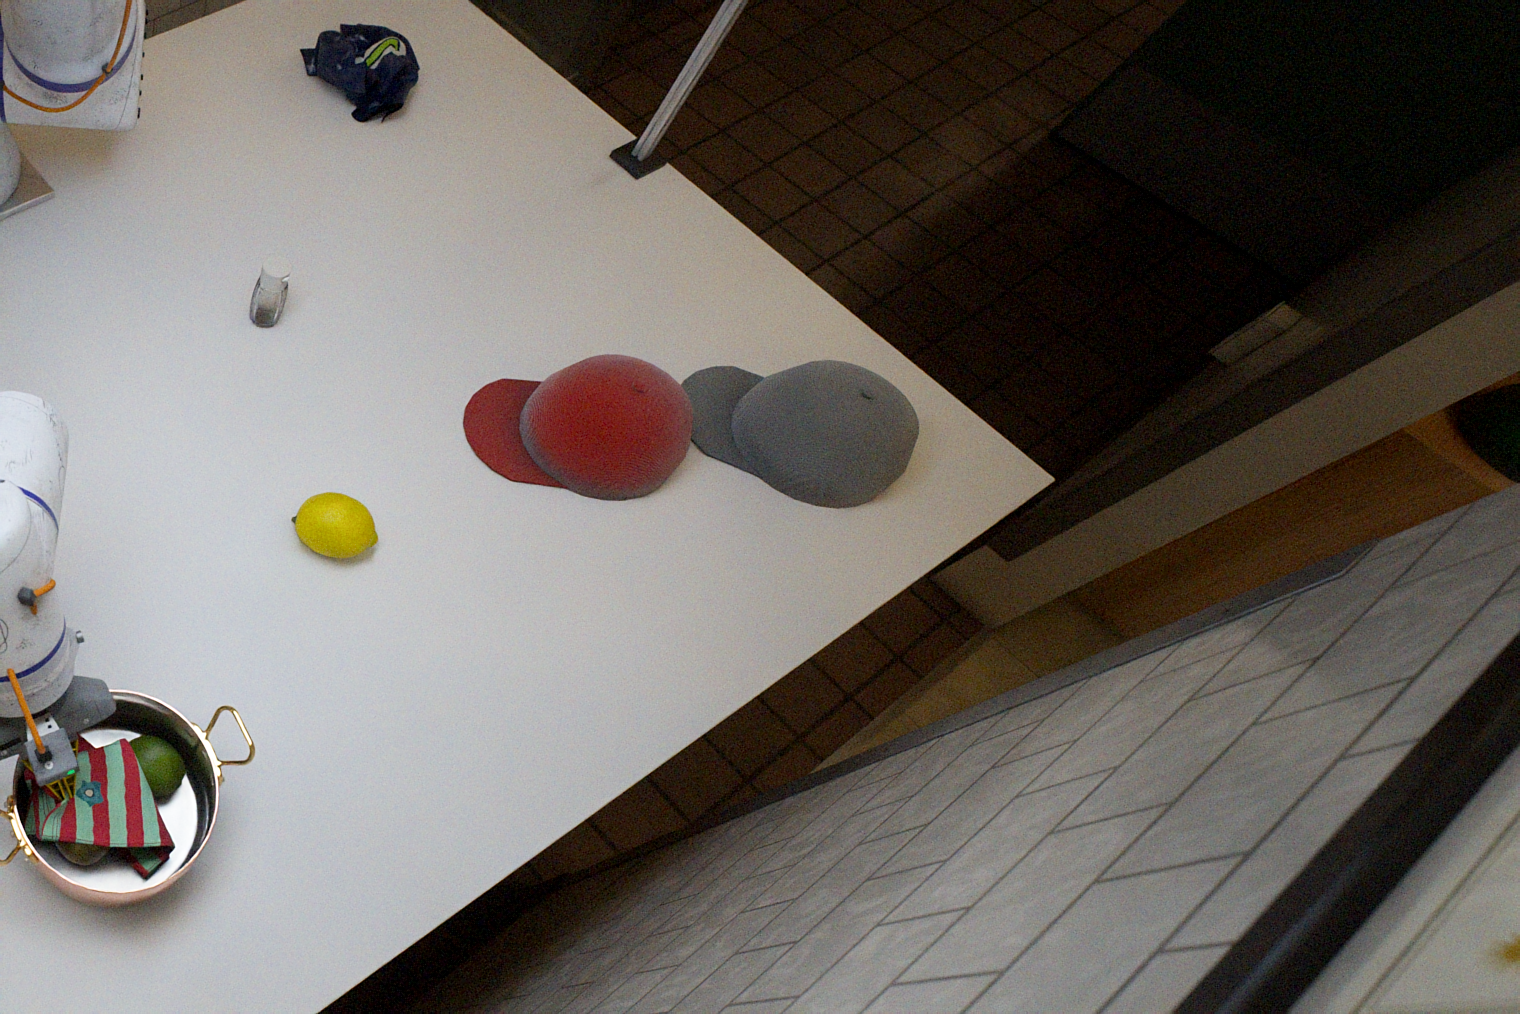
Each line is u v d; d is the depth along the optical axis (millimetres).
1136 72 2668
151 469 1274
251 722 1124
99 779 1013
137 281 1416
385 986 1823
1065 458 2375
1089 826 591
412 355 1365
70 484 1262
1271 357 1784
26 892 1037
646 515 1256
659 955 949
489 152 1547
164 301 1401
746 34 3069
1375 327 1474
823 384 1226
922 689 2103
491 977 1412
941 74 2999
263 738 1116
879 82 2978
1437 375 1447
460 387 1341
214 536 1232
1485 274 1364
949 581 2190
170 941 1018
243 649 1164
